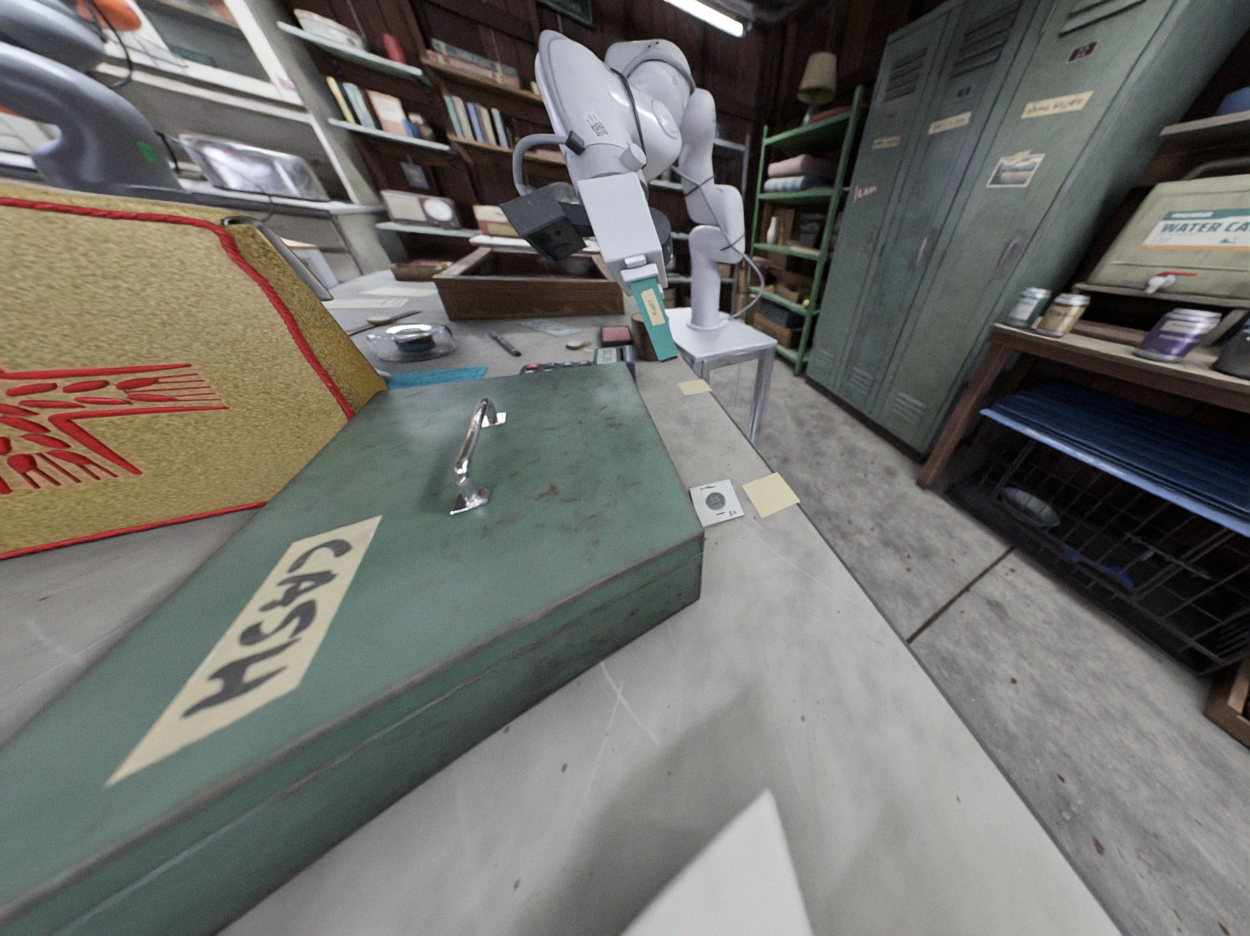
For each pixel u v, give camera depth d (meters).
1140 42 0.858
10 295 0.214
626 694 0.200
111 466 0.256
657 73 0.434
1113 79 0.892
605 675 0.207
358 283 0.899
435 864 0.156
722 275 2.973
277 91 1.593
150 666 0.145
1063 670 0.854
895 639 0.241
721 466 0.384
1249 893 0.642
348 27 1.832
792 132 1.983
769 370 0.987
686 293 3.075
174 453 0.263
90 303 0.222
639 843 0.161
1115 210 1.185
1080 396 1.205
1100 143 0.921
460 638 0.151
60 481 0.252
